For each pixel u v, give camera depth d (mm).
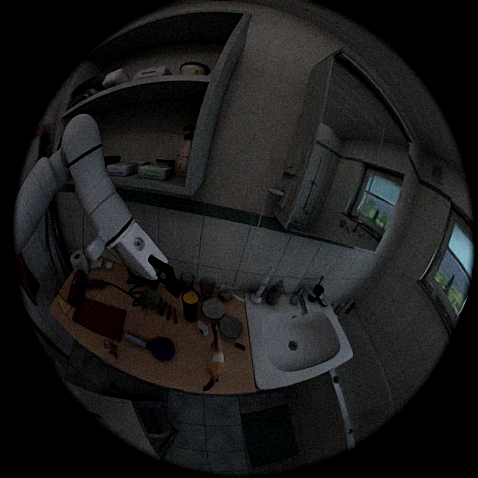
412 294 549
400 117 205
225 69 211
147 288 588
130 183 286
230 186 531
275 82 346
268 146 471
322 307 784
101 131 315
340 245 719
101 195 135
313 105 320
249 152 477
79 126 60
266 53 270
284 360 572
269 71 320
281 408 650
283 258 710
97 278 474
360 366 727
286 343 669
